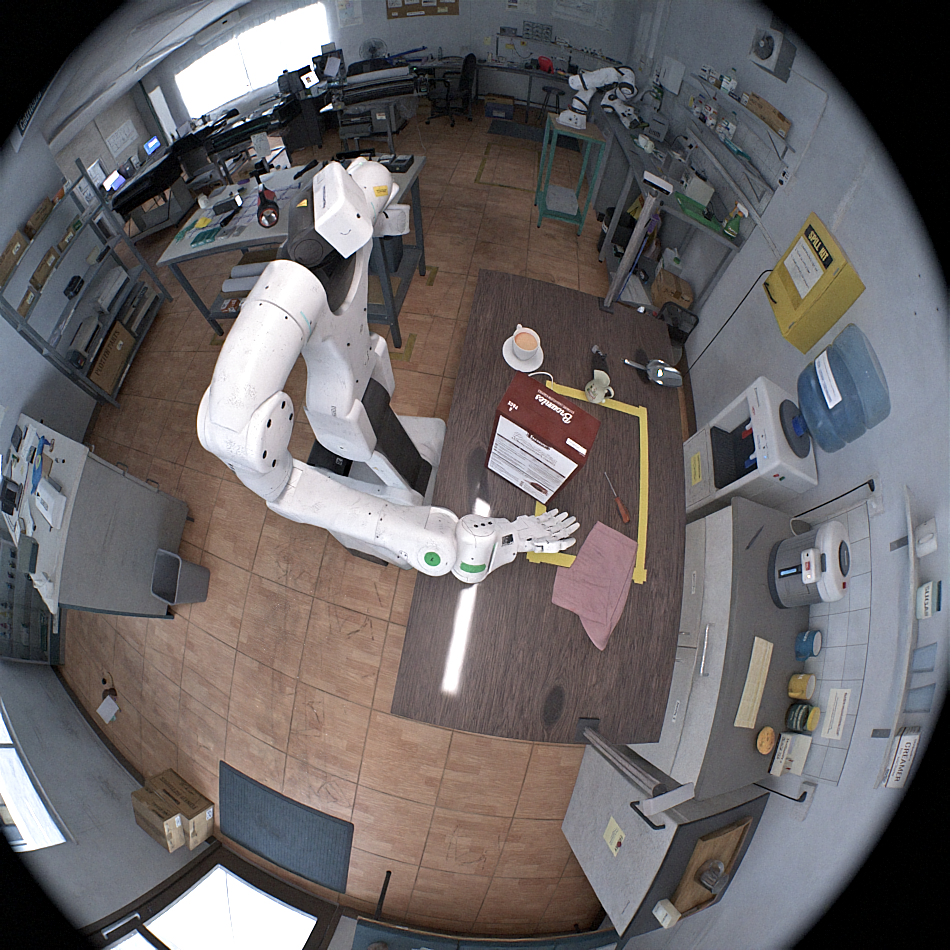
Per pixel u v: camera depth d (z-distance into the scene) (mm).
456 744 1334
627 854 625
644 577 801
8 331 654
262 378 326
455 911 1016
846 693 325
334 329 450
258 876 987
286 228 1178
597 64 2138
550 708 724
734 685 600
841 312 458
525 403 630
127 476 1105
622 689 723
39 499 687
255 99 3040
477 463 900
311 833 1172
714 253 1337
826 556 435
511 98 2946
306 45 2214
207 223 1294
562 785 1243
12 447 905
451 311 1972
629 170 1371
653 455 894
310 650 1465
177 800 1002
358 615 1511
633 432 915
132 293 1850
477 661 765
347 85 1822
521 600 802
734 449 1011
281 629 1492
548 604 796
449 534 597
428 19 1995
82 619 1453
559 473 678
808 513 718
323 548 1600
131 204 2200
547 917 957
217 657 1443
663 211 1904
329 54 2144
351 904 1022
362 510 589
